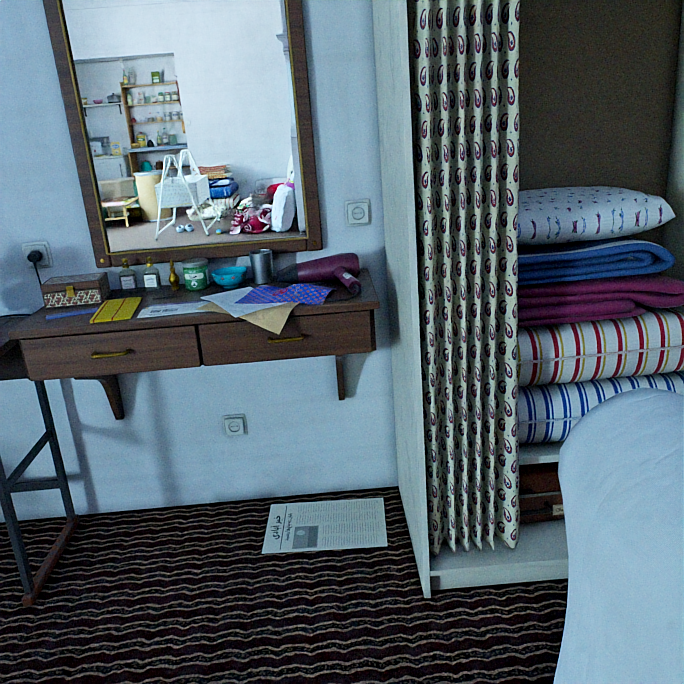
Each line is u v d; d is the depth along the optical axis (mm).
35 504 2451
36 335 1835
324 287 1940
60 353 1856
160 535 2310
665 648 520
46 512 2463
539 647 1723
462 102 1491
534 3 1983
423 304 1685
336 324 1863
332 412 2384
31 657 1827
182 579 2082
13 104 2019
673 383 1904
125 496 2456
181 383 2325
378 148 2102
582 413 1886
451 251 1614
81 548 2276
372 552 2134
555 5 1987
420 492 1810
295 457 2434
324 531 2256
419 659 1715
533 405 1884
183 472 2435
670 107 2092
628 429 671
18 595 2073
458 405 1798
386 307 2268
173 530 2332
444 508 1932
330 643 1788
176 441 2394
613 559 592
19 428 2353
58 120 2038
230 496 2474
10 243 2149
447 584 1945
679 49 2034
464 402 1755
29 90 2008
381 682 1657
